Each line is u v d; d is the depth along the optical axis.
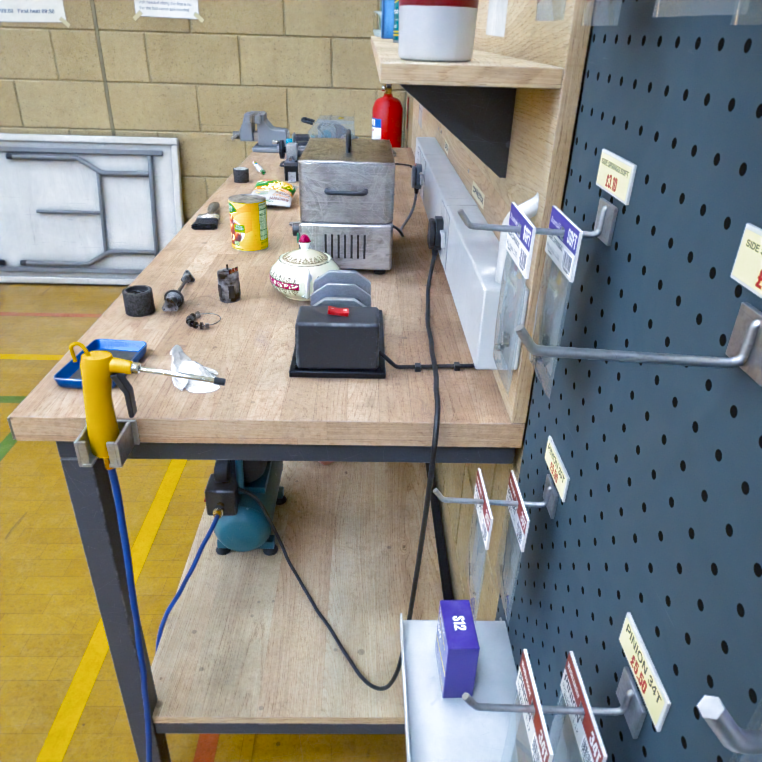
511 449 0.813
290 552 1.414
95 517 0.857
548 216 0.650
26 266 3.438
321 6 3.023
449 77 0.589
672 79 0.368
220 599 1.294
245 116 2.297
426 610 1.284
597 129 0.486
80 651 1.463
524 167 0.726
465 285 0.819
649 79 0.398
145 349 0.895
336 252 1.187
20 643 1.477
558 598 0.561
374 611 1.278
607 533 0.453
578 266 0.523
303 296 1.071
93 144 3.271
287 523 1.496
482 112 0.783
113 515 0.889
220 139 3.303
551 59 0.627
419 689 0.679
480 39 1.021
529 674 0.418
